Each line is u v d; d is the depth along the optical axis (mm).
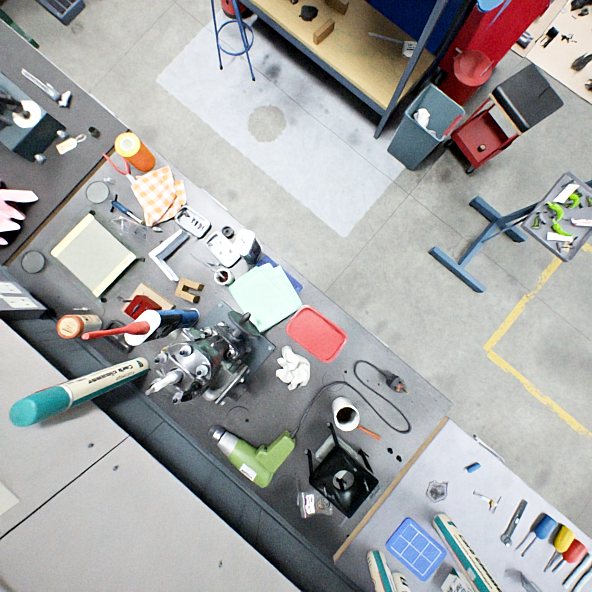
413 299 1464
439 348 1448
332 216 1491
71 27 1554
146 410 530
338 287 1467
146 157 547
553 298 1467
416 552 529
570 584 529
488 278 1472
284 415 547
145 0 1565
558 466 1413
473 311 1461
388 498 538
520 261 1479
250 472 475
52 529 269
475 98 1535
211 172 1504
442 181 1505
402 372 553
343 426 505
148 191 561
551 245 973
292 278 561
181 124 1520
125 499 342
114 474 358
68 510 291
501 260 1479
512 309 1462
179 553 334
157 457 456
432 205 1496
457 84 1179
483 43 1212
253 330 482
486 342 1451
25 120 534
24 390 366
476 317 1459
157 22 1557
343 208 1494
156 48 1547
